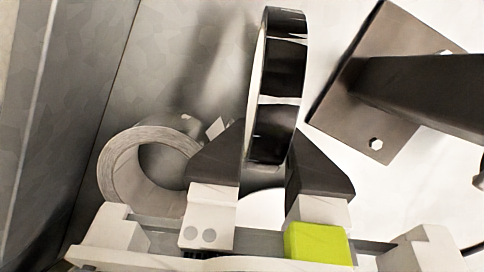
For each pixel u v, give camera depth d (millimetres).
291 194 121
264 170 152
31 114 143
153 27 206
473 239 277
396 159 244
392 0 195
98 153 248
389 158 235
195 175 107
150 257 94
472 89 103
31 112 142
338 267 83
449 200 260
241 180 256
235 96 225
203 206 106
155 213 222
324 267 83
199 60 215
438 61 128
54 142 177
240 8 199
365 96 180
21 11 123
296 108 117
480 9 196
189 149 188
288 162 140
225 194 106
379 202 262
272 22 120
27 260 225
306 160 123
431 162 244
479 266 291
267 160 137
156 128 182
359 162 246
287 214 127
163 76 220
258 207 252
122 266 95
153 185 255
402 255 101
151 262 93
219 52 212
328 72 216
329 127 225
